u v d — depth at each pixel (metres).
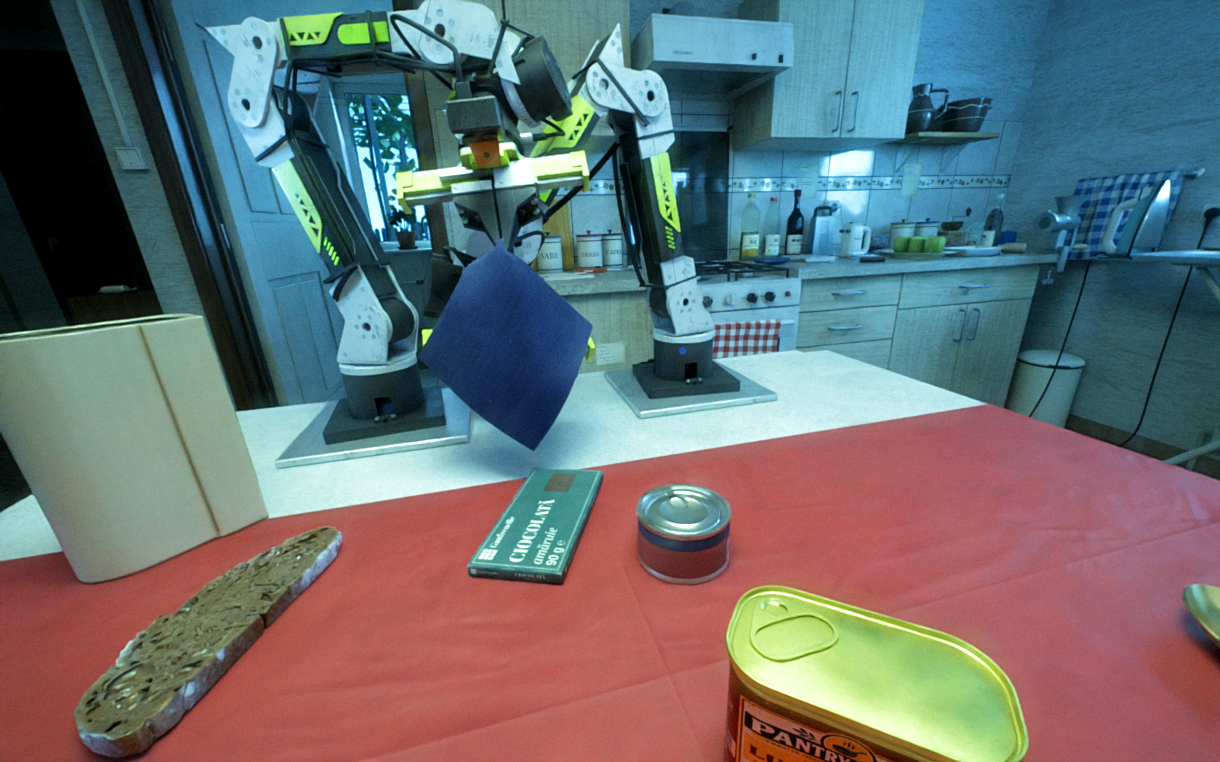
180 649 0.289
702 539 0.335
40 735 0.255
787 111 1.798
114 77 1.542
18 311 2.914
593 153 1.969
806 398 0.707
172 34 1.658
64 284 2.927
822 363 0.878
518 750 0.240
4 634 0.324
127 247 2.947
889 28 1.792
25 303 2.910
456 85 0.390
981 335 2.083
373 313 0.576
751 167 2.151
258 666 0.292
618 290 1.575
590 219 2.051
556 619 0.320
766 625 0.207
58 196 2.798
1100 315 2.200
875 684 0.180
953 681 0.180
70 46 1.495
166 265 1.736
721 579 0.350
